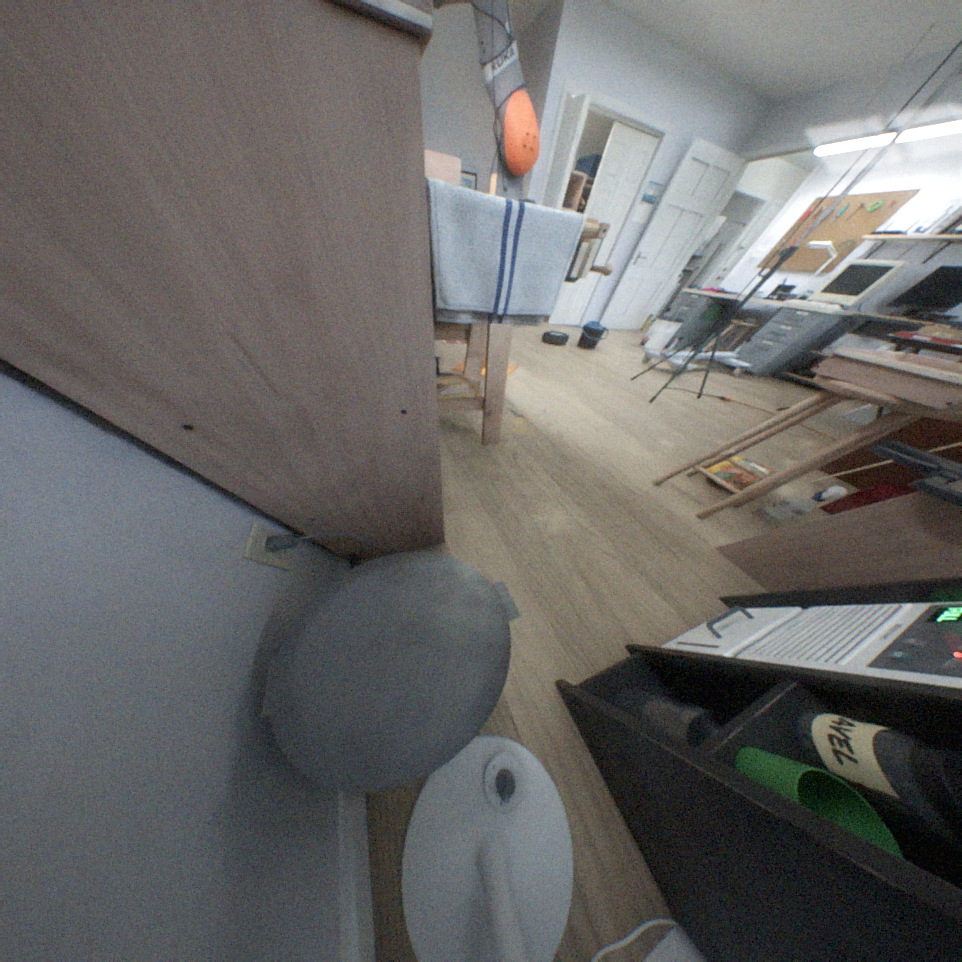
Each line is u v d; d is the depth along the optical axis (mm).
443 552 727
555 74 1936
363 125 115
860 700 254
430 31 100
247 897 200
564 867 355
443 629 283
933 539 475
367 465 329
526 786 404
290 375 200
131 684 171
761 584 748
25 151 97
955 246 1898
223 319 158
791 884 173
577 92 2033
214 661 234
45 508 157
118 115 97
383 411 260
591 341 2745
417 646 267
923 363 597
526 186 2468
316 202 129
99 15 82
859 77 2037
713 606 686
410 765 211
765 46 1899
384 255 155
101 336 148
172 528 234
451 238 405
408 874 340
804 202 2432
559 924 324
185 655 211
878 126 2025
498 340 821
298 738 215
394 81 108
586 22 1791
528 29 1989
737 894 222
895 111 1952
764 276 1295
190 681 208
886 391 512
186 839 175
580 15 1761
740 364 2498
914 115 881
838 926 153
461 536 775
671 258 3374
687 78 2151
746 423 1681
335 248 146
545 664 547
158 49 89
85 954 124
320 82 103
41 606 144
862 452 1168
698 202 2887
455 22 1936
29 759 125
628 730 310
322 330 180
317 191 127
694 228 3131
